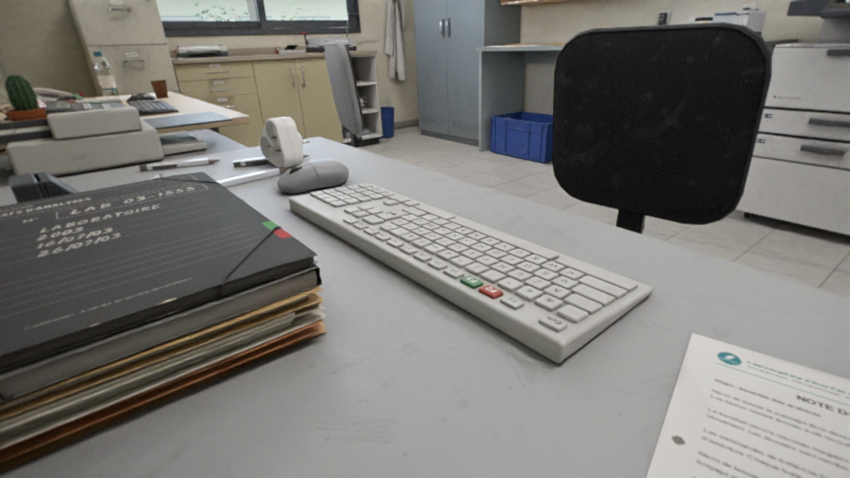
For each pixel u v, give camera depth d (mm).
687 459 228
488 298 343
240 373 301
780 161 2149
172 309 265
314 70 3847
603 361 299
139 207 419
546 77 3939
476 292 352
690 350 305
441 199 619
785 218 2197
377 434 250
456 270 382
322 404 272
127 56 3002
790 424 246
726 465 224
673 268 414
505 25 3882
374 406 269
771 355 299
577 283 366
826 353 299
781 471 220
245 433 254
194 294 271
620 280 370
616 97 931
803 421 247
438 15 4137
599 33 920
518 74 4049
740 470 221
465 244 439
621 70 905
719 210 893
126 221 386
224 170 810
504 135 3818
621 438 242
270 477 227
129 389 263
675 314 347
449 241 444
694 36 803
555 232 500
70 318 246
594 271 386
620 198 1027
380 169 778
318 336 336
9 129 1011
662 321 339
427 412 263
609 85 932
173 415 268
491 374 292
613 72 918
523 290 349
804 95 2011
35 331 235
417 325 345
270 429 256
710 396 266
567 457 232
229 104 3510
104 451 246
